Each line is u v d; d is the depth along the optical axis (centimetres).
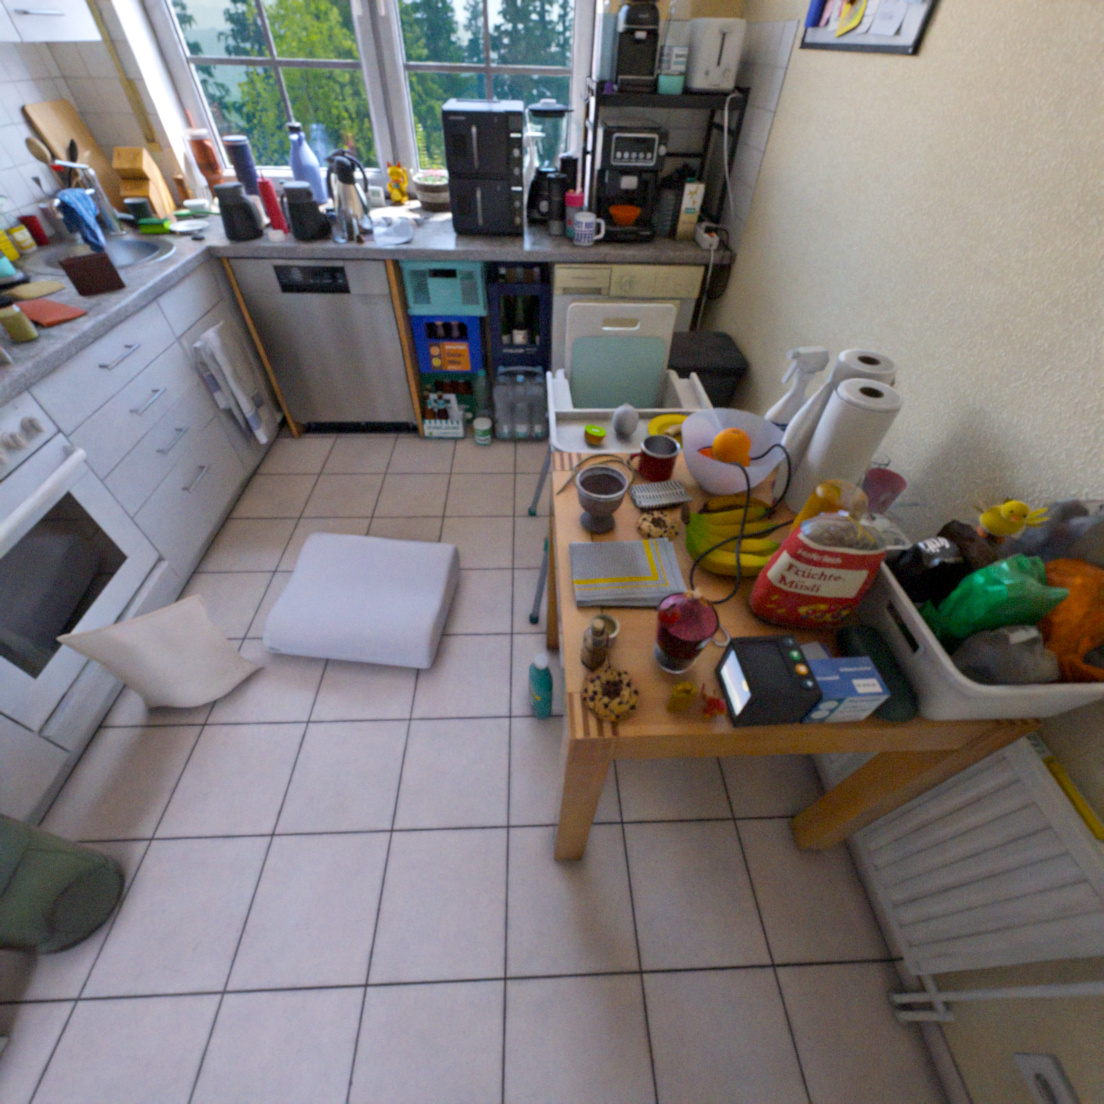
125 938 111.3
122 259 188.1
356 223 193.4
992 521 68.6
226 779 135.2
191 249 179.6
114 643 125.0
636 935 114.0
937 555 74.4
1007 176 83.8
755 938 114.0
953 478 95.1
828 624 81.2
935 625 68.8
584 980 108.2
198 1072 97.5
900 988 108.6
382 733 145.1
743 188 185.2
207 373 182.9
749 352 181.6
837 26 127.1
